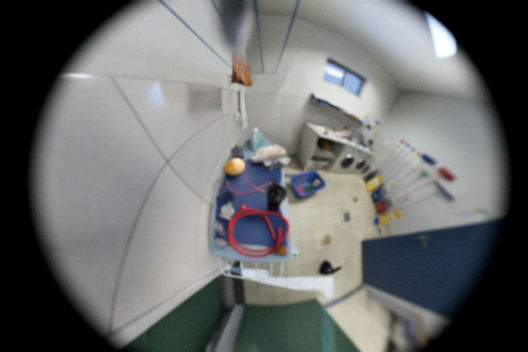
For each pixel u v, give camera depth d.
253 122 1.421
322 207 1.318
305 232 1.080
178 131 0.182
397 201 0.621
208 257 0.280
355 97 0.559
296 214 1.262
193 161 0.332
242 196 0.468
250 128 1.529
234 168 0.494
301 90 0.797
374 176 1.432
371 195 1.345
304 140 1.555
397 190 0.660
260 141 0.764
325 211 1.271
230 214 0.395
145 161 0.078
